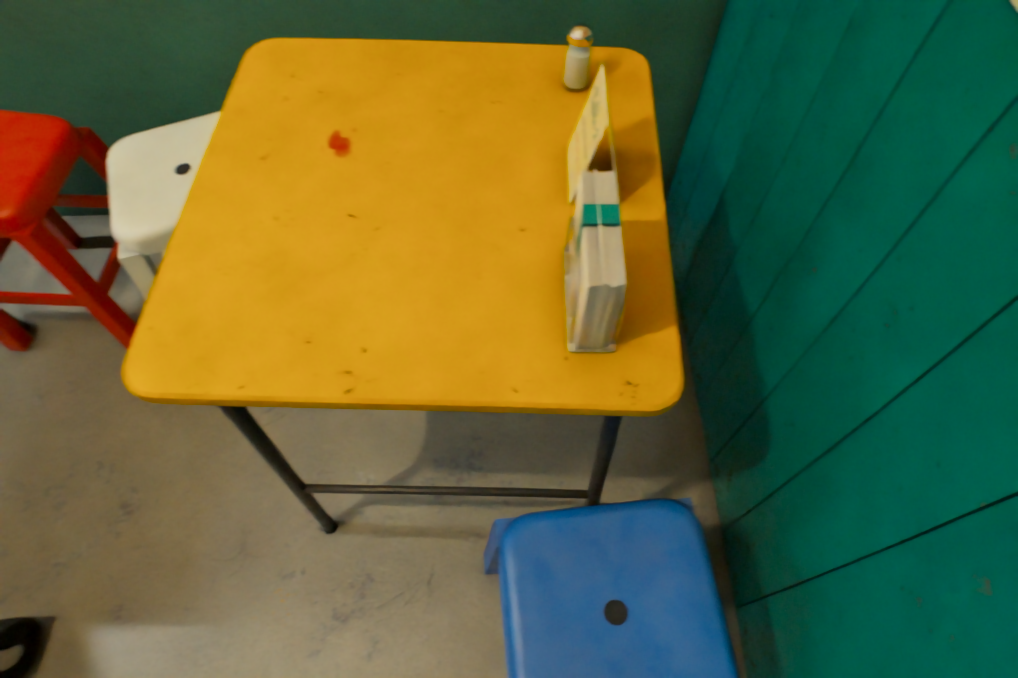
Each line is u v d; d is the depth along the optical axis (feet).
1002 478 1.764
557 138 2.704
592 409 2.092
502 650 3.841
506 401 2.080
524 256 2.385
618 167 2.629
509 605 2.593
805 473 3.011
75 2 3.798
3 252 4.504
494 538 2.971
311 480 4.333
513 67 2.928
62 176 3.869
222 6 3.838
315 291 2.277
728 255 3.999
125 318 4.476
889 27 2.247
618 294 1.886
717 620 2.580
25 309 4.950
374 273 2.325
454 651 3.830
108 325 4.404
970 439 1.896
